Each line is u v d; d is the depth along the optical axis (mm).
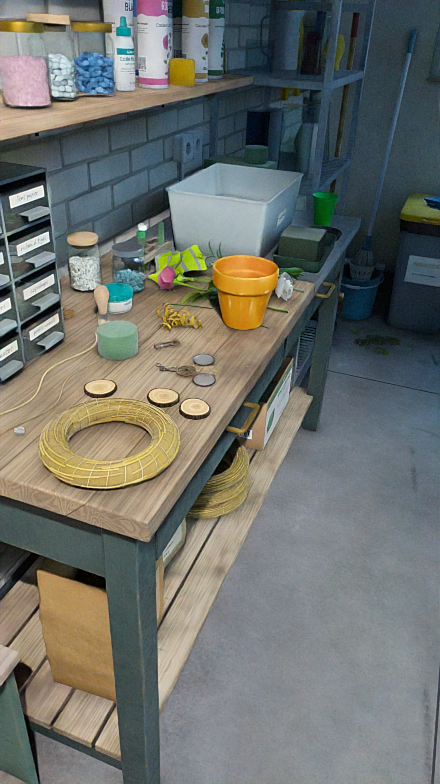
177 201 1643
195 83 1464
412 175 3504
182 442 955
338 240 1881
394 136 3439
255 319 1297
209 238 1674
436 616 1755
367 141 3502
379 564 1914
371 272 3511
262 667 1594
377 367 3018
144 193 1888
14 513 961
